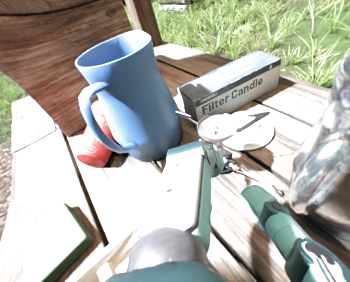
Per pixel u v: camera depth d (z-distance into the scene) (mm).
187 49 653
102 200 295
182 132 351
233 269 198
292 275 95
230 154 271
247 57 383
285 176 260
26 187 350
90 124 208
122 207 279
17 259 261
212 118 250
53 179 350
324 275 82
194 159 74
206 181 69
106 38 380
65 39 342
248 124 230
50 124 488
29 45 321
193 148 85
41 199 322
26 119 537
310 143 176
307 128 308
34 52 328
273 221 116
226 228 229
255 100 390
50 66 348
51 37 330
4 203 1417
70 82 381
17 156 425
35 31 318
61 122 408
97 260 205
